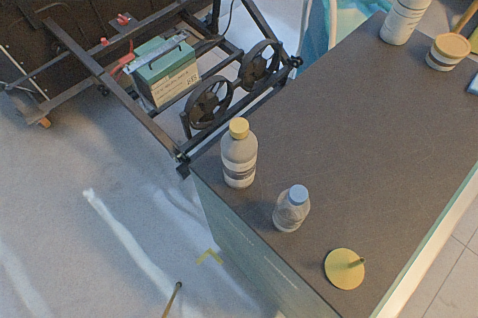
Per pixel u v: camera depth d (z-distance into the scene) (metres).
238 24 2.237
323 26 1.351
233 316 1.319
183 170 1.208
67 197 1.570
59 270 1.398
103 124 1.792
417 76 0.806
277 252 0.581
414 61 0.832
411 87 0.787
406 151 0.693
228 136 0.509
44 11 1.177
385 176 0.662
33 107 1.579
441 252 1.465
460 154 0.692
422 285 1.392
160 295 1.355
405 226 0.608
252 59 1.092
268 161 0.675
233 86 1.118
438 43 0.782
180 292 1.362
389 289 0.579
